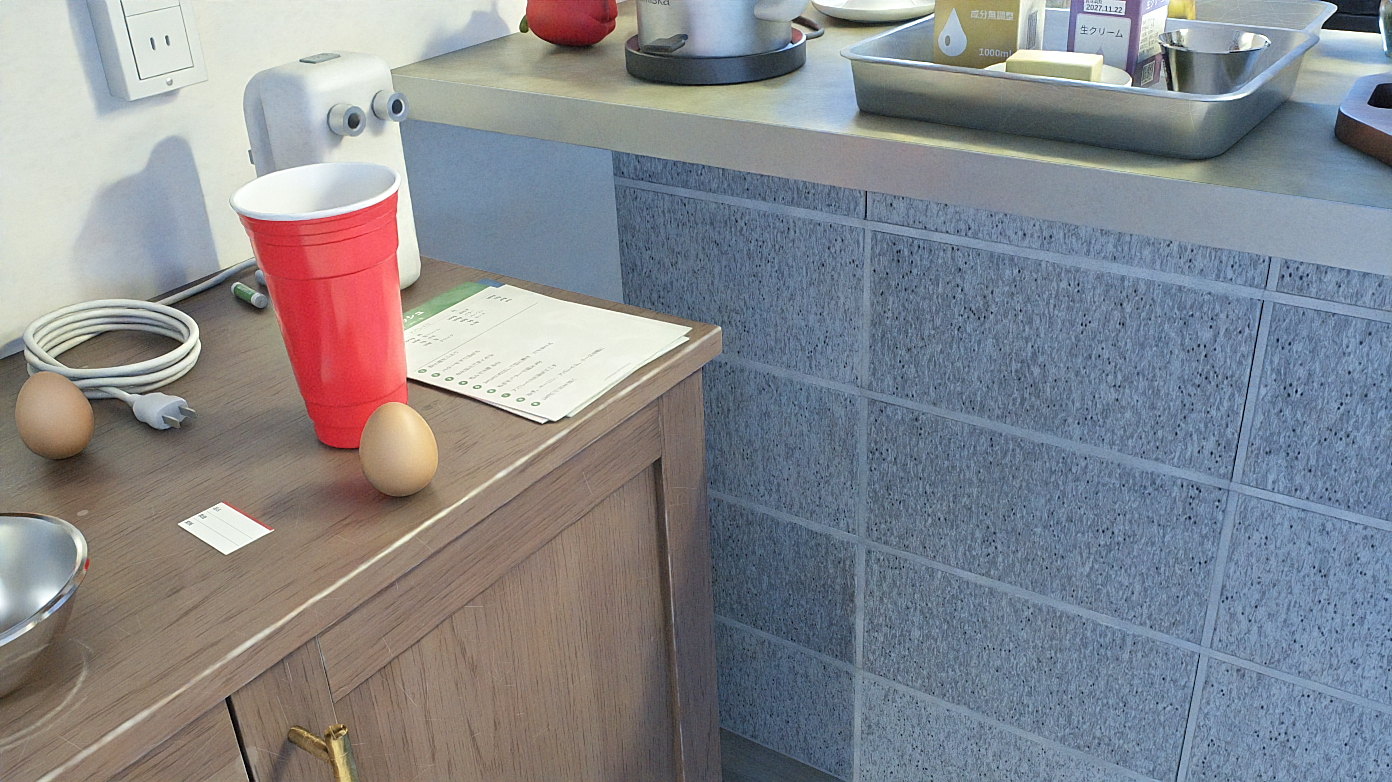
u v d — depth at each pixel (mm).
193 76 959
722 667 1730
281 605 625
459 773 795
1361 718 1214
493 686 804
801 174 932
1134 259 1156
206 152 1017
